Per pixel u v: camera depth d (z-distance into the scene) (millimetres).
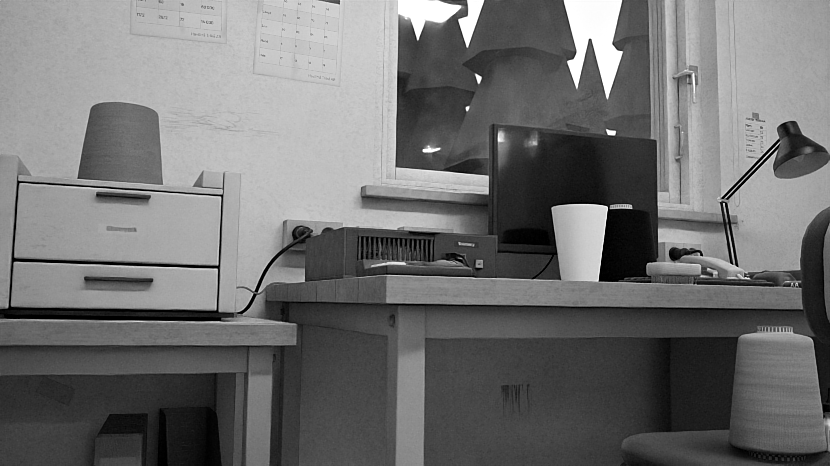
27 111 1499
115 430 1230
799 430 925
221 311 1176
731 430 990
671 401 1912
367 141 1774
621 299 1039
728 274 1698
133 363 1108
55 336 1033
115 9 1580
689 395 1852
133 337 1072
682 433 1152
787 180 2293
